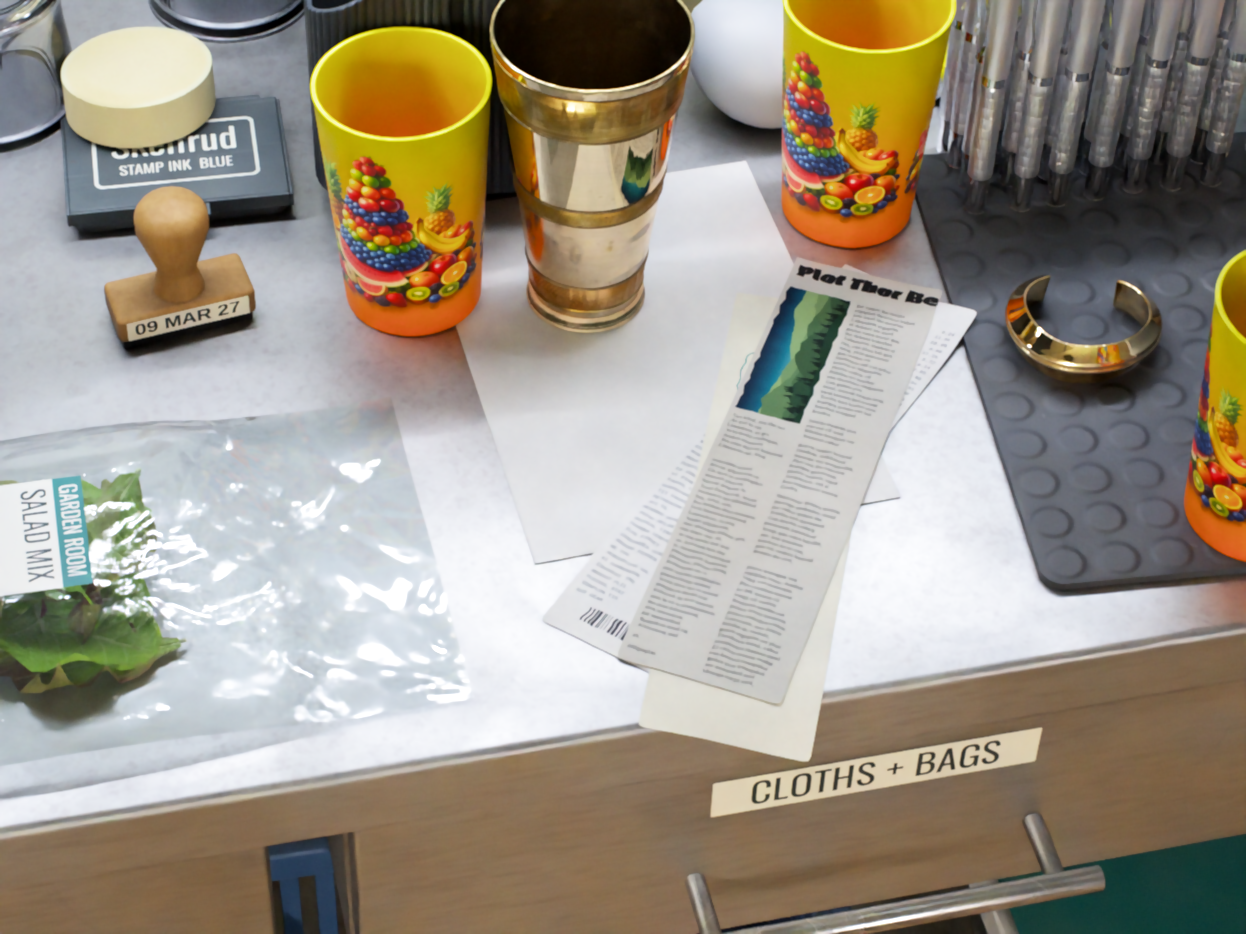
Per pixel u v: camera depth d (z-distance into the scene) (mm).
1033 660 1211
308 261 1370
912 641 1215
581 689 1192
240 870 1198
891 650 1211
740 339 1339
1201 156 1427
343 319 1343
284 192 1380
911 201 1389
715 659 1203
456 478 1274
